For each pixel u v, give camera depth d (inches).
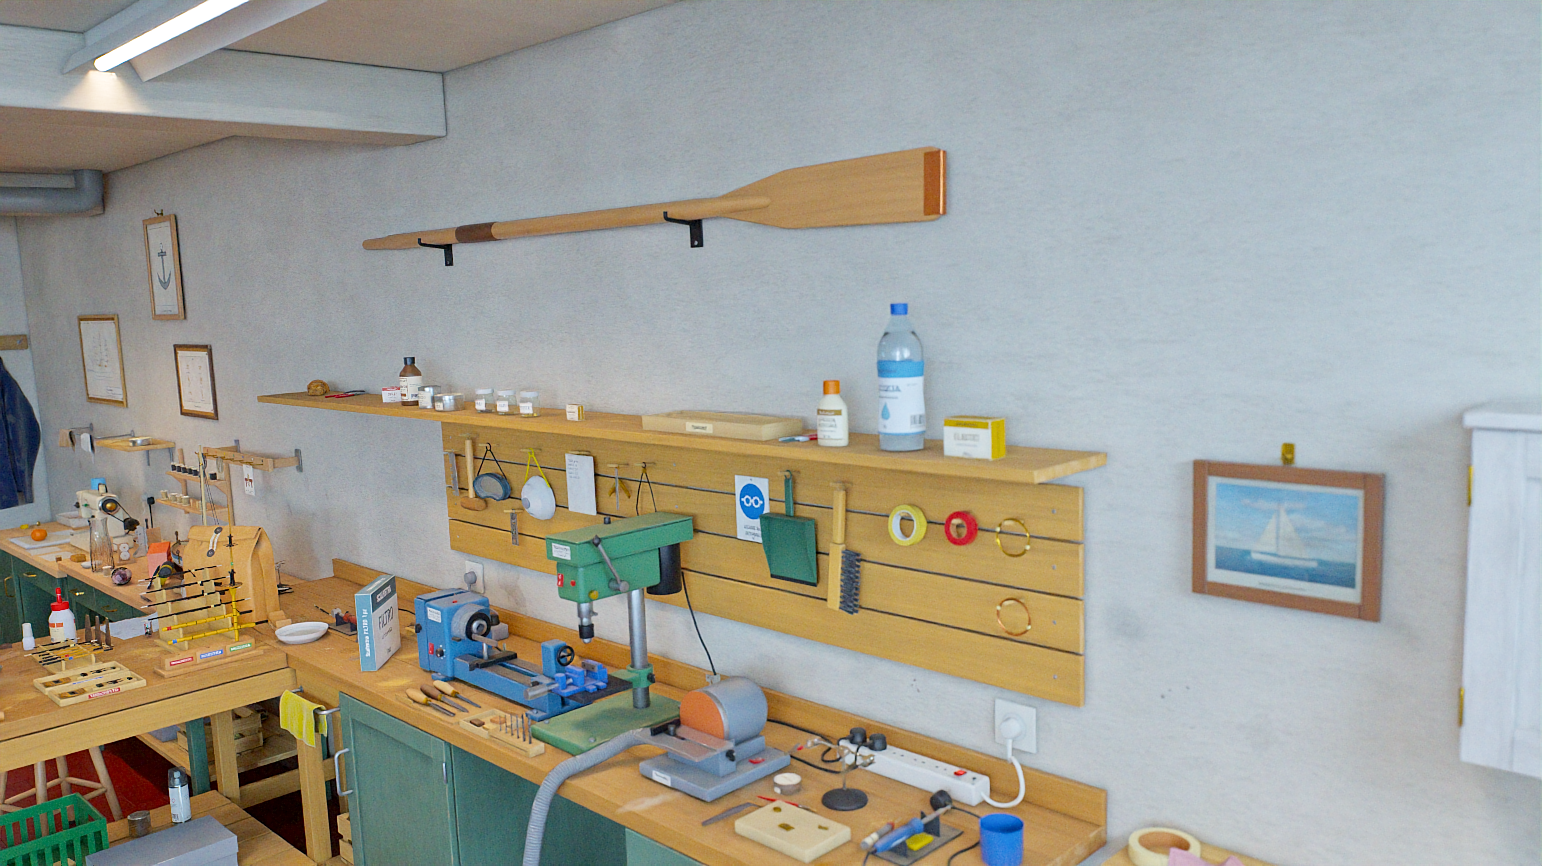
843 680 94.37
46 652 123.38
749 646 101.84
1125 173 72.25
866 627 90.86
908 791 84.63
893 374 78.34
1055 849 75.28
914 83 82.54
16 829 161.45
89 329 222.12
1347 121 63.00
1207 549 70.51
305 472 162.11
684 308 102.53
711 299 99.96
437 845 105.67
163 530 207.00
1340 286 64.25
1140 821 76.92
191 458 192.85
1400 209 61.70
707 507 102.35
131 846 123.83
